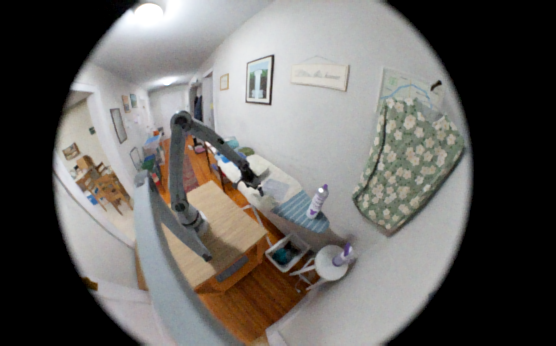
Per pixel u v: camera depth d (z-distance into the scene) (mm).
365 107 385
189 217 458
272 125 977
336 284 541
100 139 537
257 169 900
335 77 425
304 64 511
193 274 347
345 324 151
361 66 291
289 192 793
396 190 322
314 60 457
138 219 76
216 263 420
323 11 204
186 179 2166
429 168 164
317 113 629
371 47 193
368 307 149
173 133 283
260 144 1205
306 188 924
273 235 1406
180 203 406
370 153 410
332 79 444
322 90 531
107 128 603
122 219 1051
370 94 333
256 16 471
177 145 310
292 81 641
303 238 1159
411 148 225
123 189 1148
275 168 1011
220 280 721
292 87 674
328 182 742
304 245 1069
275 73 713
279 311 620
